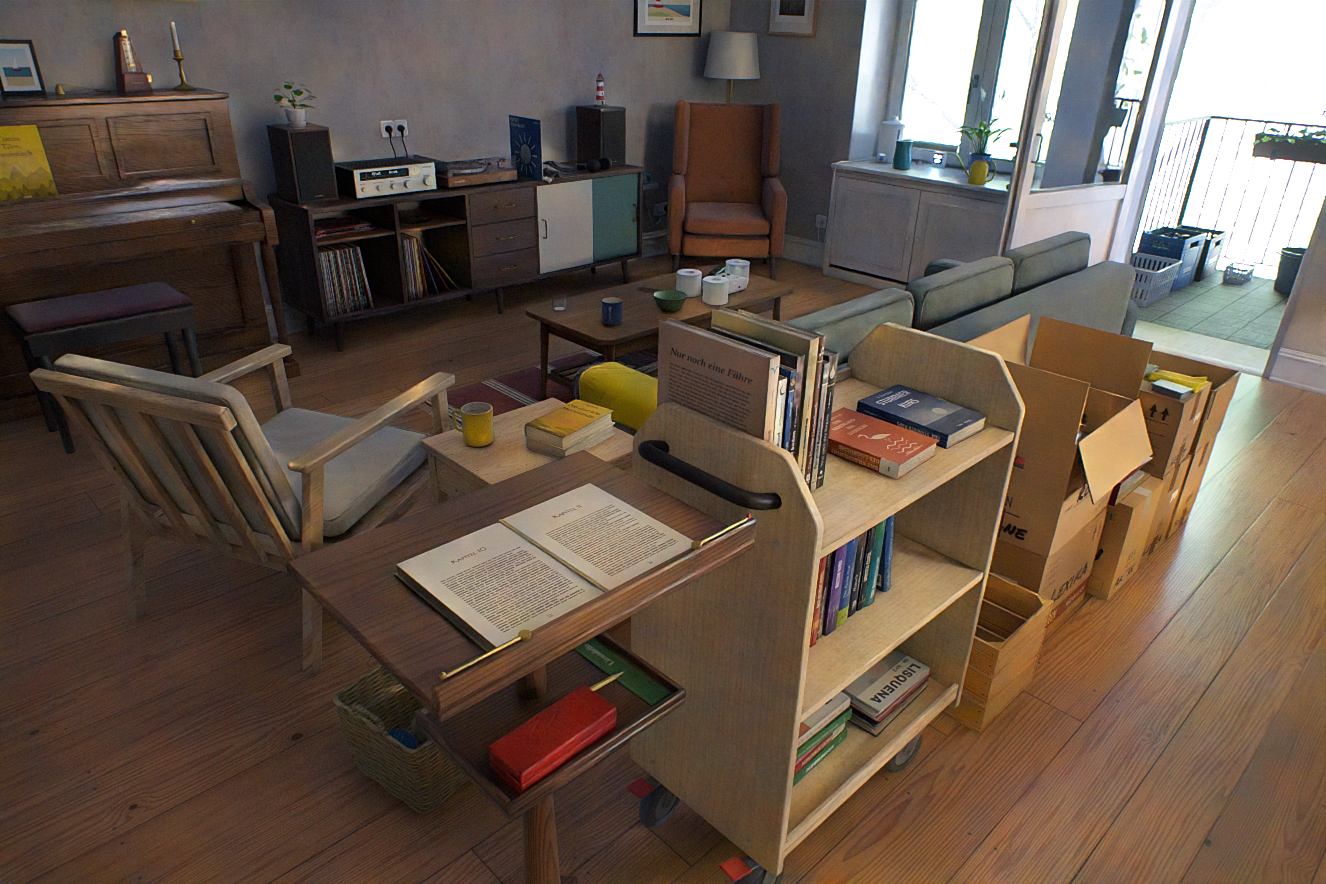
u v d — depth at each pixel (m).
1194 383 2.685
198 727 2.129
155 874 1.770
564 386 4.090
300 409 2.832
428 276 4.680
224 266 4.024
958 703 2.022
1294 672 2.412
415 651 0.951
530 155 4.866
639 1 5.512
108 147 3.561
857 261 5.764
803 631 1.366
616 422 2.597
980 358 1.717
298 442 2.661
